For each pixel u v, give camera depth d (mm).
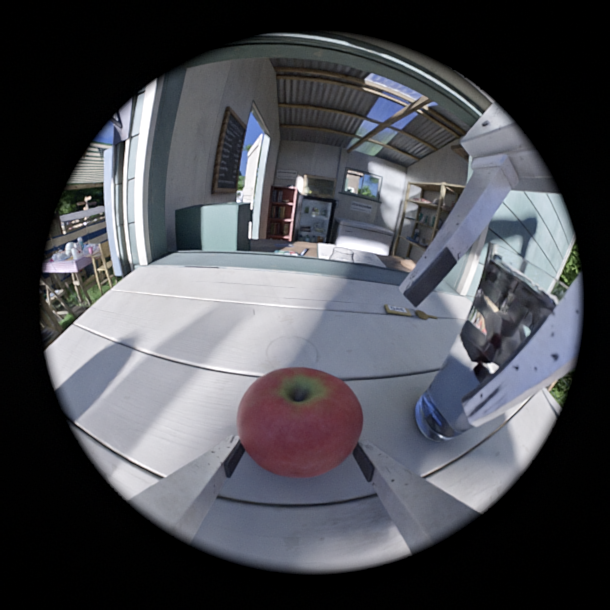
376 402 144
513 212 300
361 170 2656
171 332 173
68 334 94
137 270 286
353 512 59
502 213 312
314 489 76
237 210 446
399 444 106
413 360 192
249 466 84
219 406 120
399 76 153
